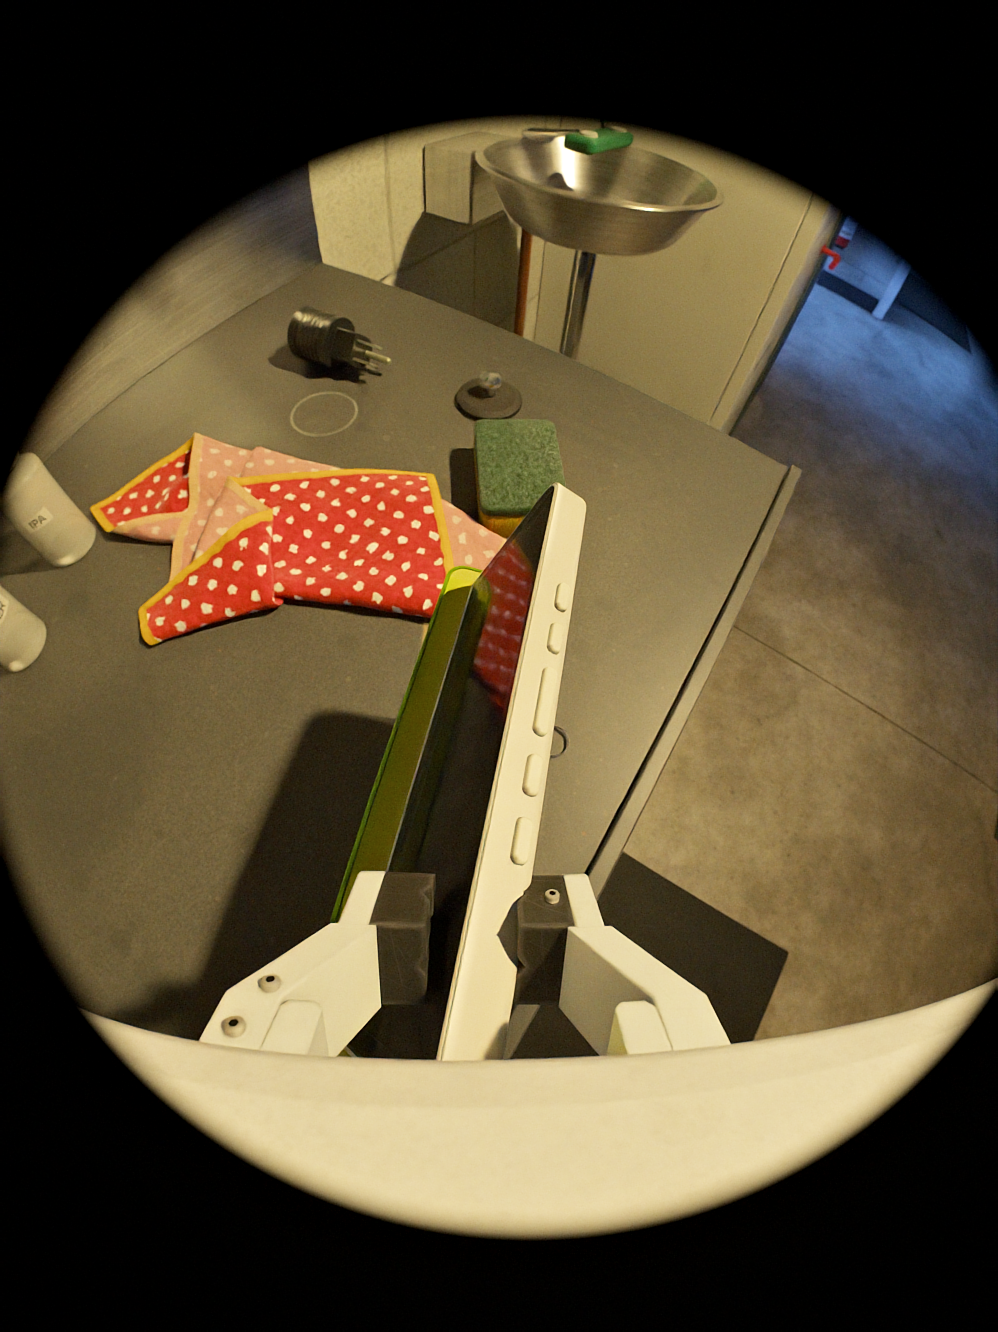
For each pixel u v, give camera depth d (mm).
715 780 1247
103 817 263
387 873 91
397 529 343
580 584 361
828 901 1148
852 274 2332
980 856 1226
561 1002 82
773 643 1432
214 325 449
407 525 343
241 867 263
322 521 343
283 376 425
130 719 288
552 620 120
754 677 1379
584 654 338
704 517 400
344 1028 71
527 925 79
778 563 1558
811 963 1085
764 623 1457
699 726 1302
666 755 309
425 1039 80
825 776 1280
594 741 314
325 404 413
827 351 2159
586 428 429
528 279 860
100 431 383
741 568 383
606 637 345
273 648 318
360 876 88
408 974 79
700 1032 58
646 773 303
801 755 1298
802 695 1372
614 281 896
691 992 65
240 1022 53
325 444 393
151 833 264
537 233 515
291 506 342
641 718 323
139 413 394
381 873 90
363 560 335
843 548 1622
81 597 318
